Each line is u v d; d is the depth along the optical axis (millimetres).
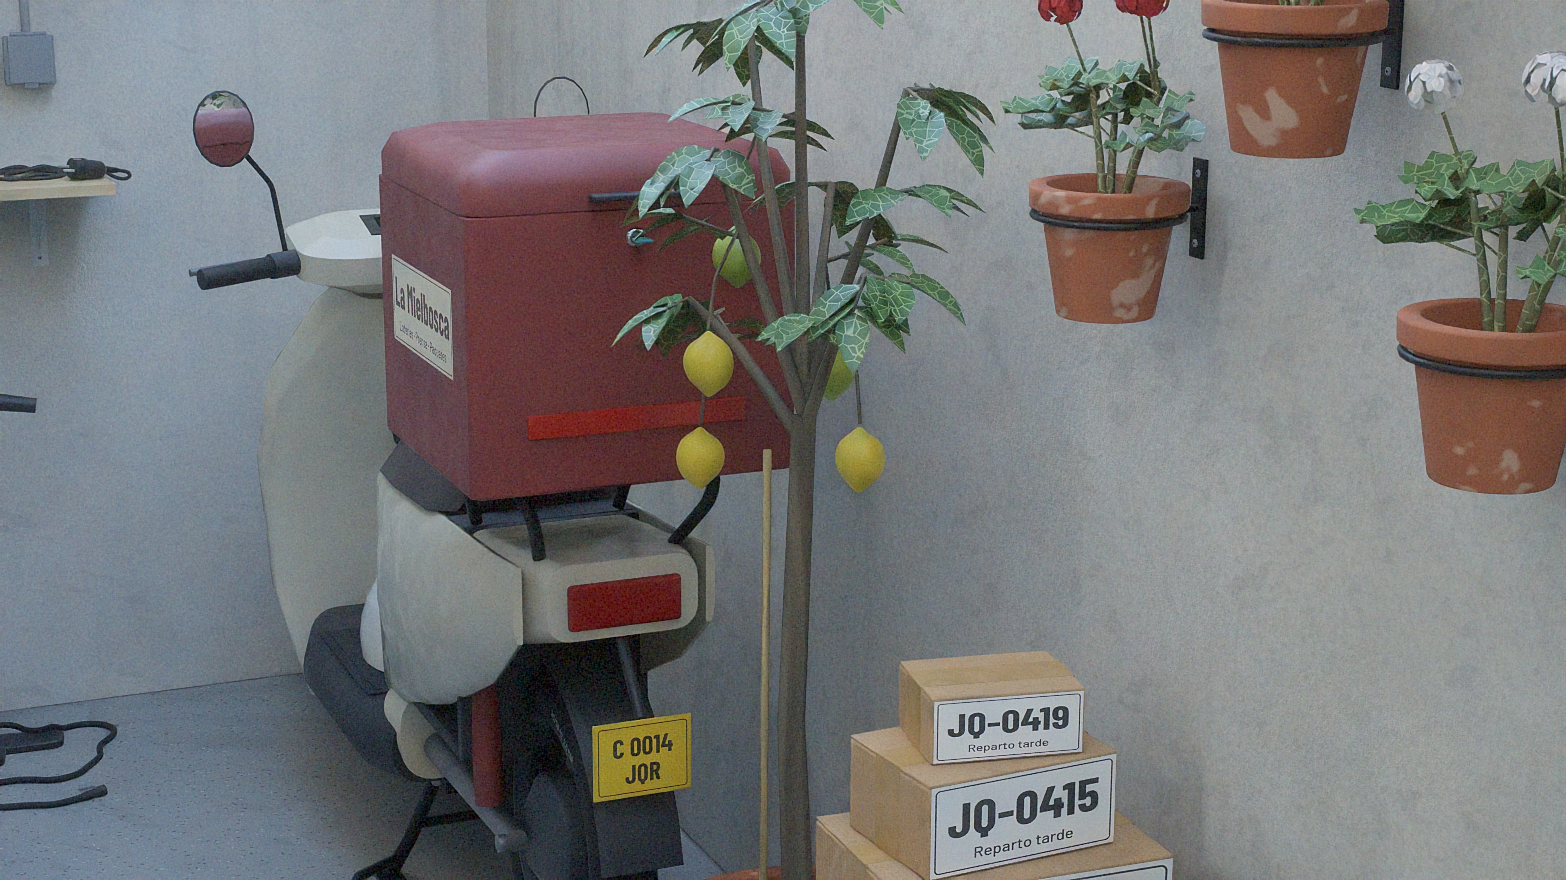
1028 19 2878
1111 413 2787
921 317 3197
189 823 4196
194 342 4693
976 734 2563
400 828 4177
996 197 2986
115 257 4604
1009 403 3002
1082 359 2835
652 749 3244
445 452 3174
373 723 3860
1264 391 2511
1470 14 2175
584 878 3460
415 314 3244
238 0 4590
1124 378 2755
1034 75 2877
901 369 3263
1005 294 2987
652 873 3336
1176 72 2606
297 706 4730
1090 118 2616
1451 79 2025
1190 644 2681
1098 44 2743
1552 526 2138
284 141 4676
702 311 2929
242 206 4673
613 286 3093
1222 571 2611
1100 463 2819
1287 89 2187
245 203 4673
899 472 3296
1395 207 2083
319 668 4106
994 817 2552
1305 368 2444
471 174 3015
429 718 3667
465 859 4057
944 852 2534
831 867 2665
